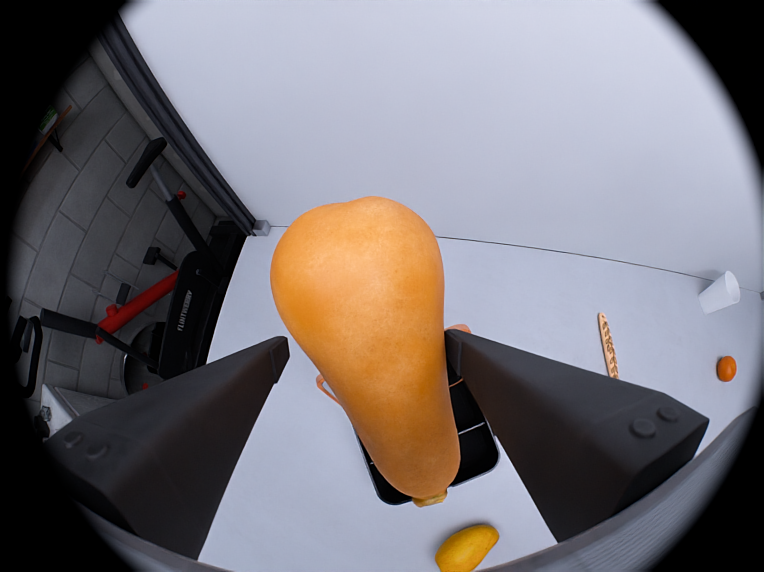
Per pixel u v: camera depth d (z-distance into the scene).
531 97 0.252
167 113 0.292
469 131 0.318
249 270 0.566
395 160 0.387
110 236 0.930
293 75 0.267
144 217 1.139
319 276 0.080
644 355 0.416
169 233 1.346
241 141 0.372
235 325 0.519
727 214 0.261
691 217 0.314
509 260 0.523
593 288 0.484
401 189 0.445
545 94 0.242
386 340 0.082
